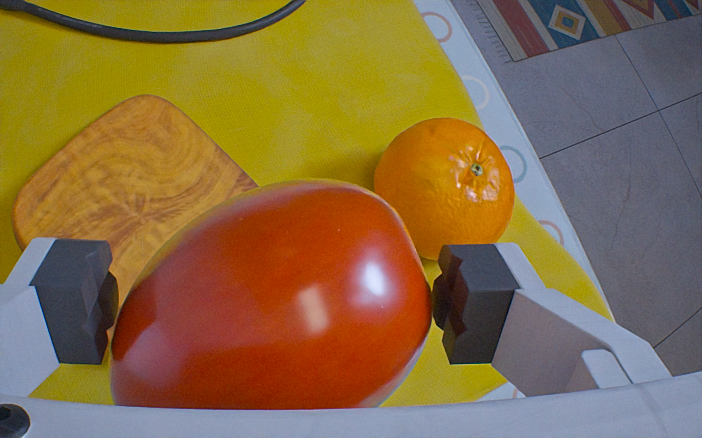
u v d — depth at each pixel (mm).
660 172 1479
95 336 86
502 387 274
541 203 312
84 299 82
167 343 79
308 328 78
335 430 51
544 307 84
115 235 228
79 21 268
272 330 77
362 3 321
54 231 221
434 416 54
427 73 317
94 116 263
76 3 277
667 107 1570
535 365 88
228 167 249
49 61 264
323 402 80
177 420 51
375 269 84
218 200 243
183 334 79
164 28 286
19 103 254
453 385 268
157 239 232
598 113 1476
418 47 321
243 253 82
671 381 59
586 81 1500
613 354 74
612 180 1418
